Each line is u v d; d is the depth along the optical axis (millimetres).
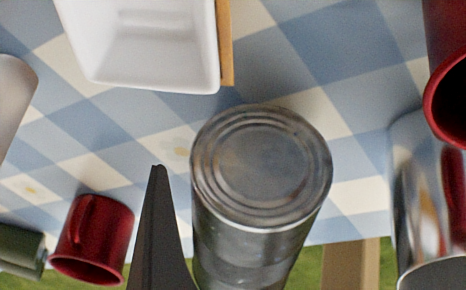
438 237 282
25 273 711
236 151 345
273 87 352
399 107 345
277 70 337
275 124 360
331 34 302
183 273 74
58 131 451
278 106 367
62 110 421
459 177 295
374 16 284
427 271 342
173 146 438
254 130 356
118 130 432
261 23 304
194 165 338
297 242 357
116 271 512
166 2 274
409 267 291
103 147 461
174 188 503
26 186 566
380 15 282
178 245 80
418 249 289
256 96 363
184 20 281
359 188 444
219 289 440
